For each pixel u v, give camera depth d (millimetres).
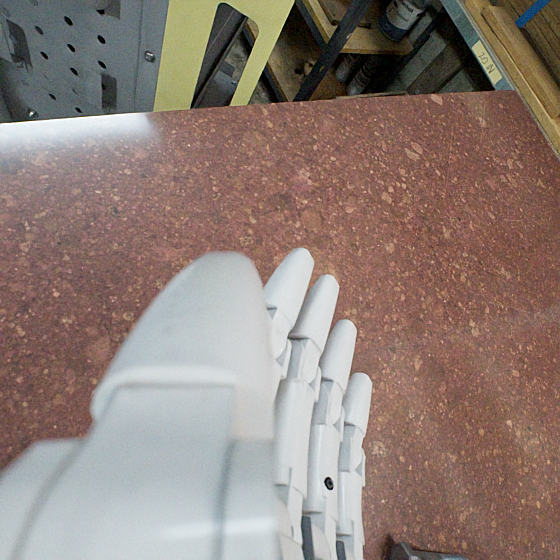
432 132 446
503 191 474
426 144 431
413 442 285
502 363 361
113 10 428
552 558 307
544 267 456
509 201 472
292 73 1362
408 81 1329
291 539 68
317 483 97
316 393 110
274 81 1331
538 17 869
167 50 454
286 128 338
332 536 90
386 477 265
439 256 373
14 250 210
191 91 502
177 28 424
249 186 298
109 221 240
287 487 81
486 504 296
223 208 281
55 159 237
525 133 564
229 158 299
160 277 242
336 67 1495
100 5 401
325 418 110
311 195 324
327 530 89
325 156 348
